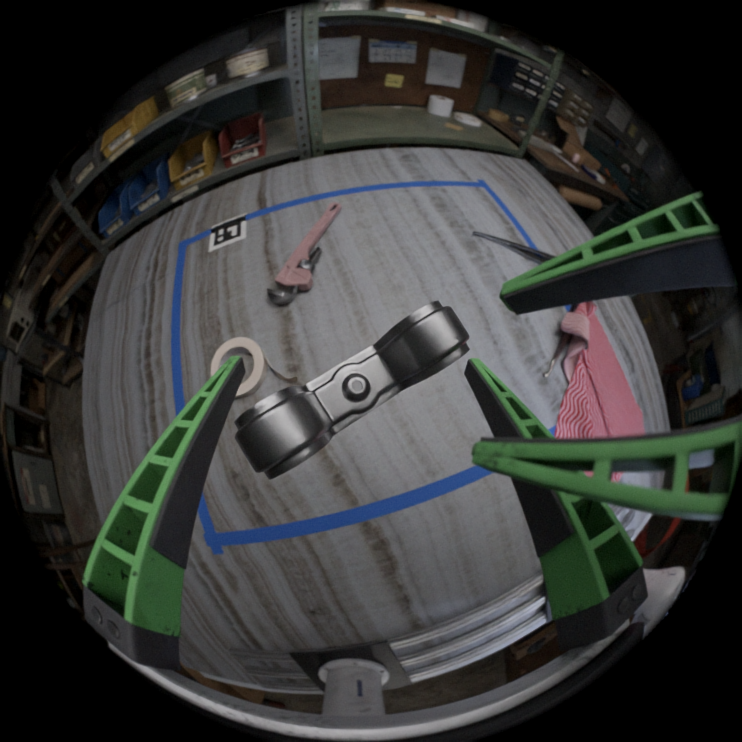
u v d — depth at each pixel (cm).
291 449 7.9
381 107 76.9
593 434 37.3
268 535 34.5
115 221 49.6
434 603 32.1
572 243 54.1
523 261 49.9
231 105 54.4
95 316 42.9
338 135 65.3
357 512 36.3
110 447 35.3
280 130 67.7
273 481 36.9
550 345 44.7
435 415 40.5
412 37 31.6
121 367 39.9
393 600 32.3
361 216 50.5
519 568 33.7
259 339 42.5
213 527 34.0
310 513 35.9
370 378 11.2
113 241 55.7
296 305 44.3
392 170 56.2
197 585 30.1
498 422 7.7
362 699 15.1
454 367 42.6
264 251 47.4
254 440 7.8
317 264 46.7
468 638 28.0
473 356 43.2
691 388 81.7
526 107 70.7
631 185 70.0
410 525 36.0
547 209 57.4
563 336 44.6
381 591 32.8
